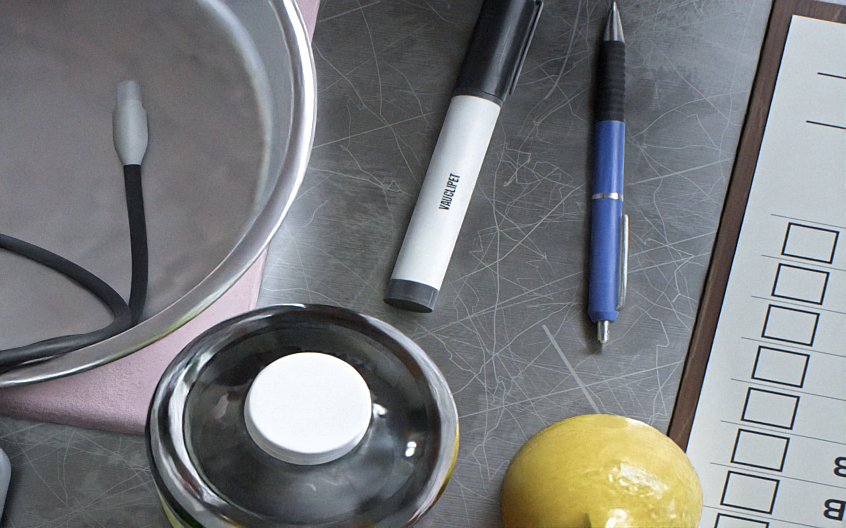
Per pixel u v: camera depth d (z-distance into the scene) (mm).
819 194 798
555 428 743
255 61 806
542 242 805
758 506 783
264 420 570
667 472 723
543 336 800
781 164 800
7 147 813
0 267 808
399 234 808
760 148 803
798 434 786
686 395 791
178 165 807
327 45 820
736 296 794
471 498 793
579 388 796
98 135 811
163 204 806
